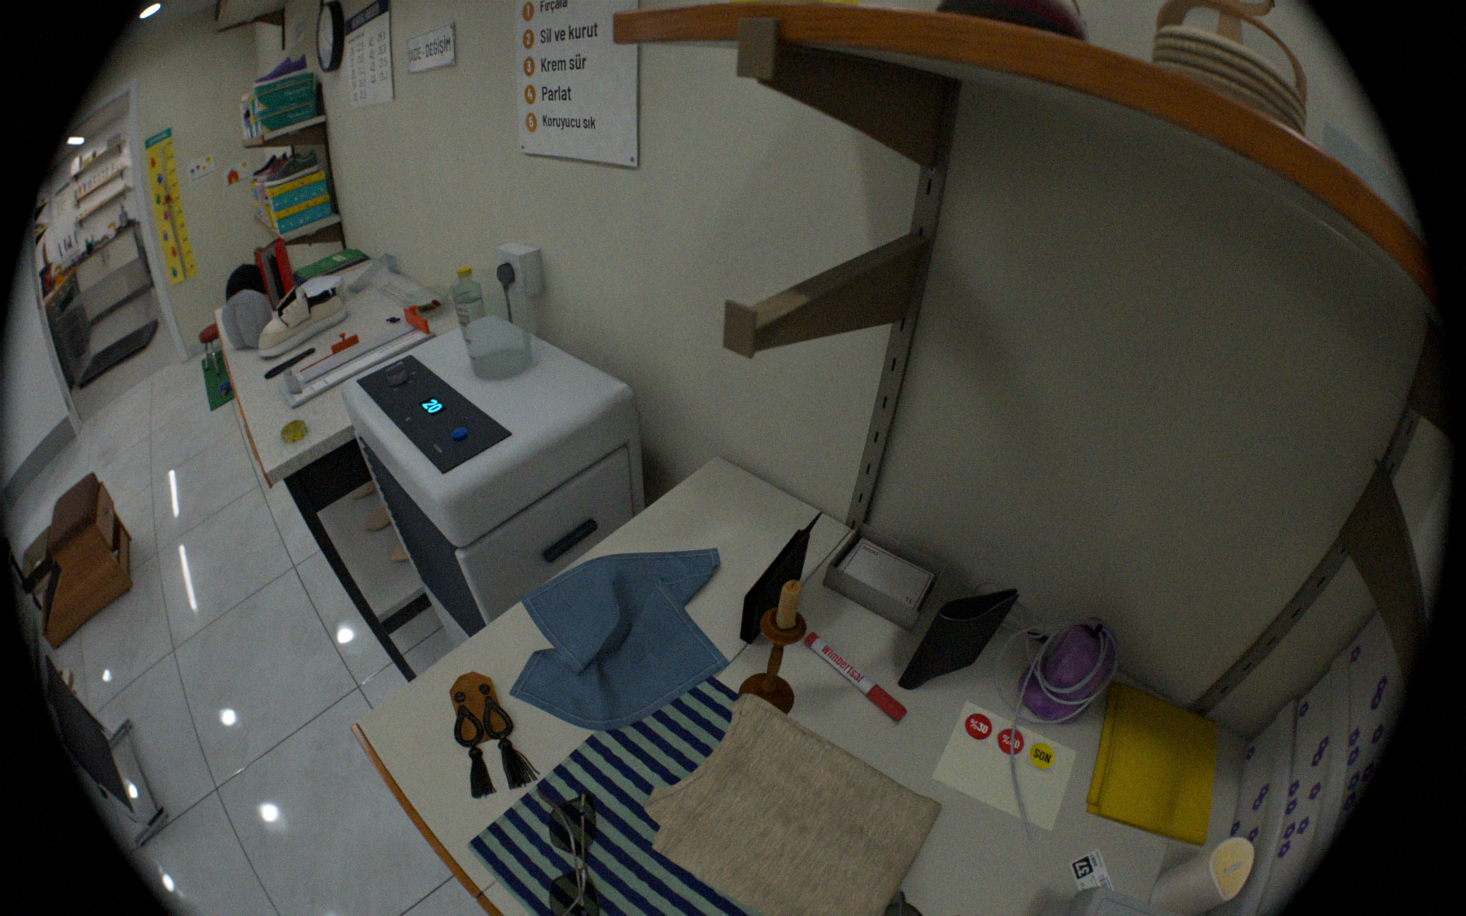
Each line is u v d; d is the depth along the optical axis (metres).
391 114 1.132
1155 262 0.384
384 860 0.893
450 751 0.477
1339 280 0.253
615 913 0.369
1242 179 0.292
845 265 0.424
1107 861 0.374
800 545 0.622
